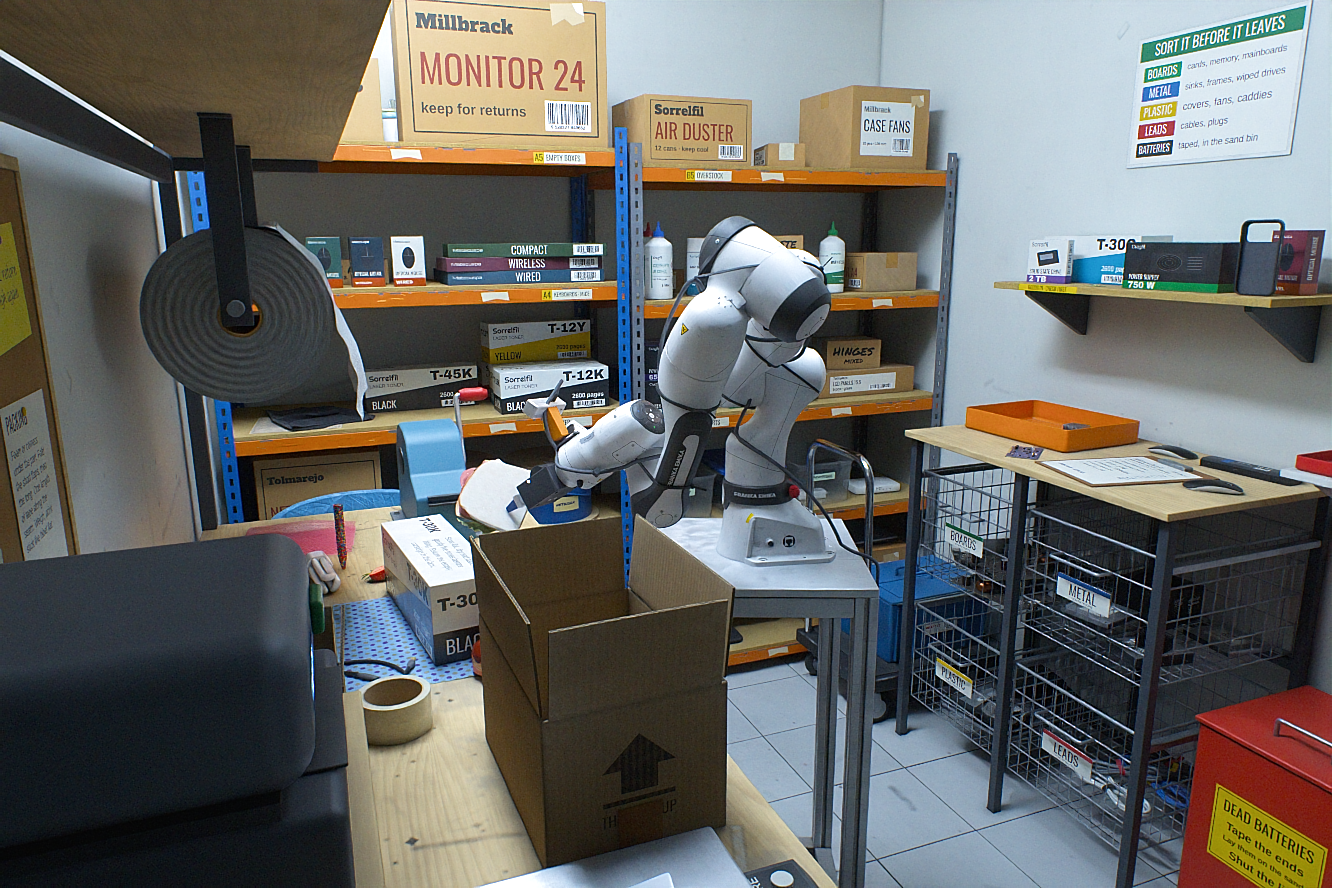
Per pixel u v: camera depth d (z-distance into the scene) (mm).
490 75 2475
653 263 2750
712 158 2753
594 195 3081
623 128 2573
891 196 3380
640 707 880
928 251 3207
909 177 2951
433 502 1800
